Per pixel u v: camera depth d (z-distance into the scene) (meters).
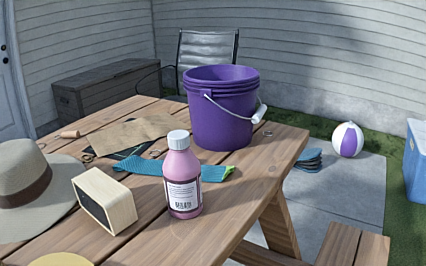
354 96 2.346
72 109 2.301
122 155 0.673
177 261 0.379
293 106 2.830
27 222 0.436
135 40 3.356
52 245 0.400
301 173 1.807
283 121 2.623
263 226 0.763
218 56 1.727
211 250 0.396
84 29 2.691
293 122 2.591
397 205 1.353
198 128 0.666
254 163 0.611
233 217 0.460
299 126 2.502
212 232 0.431
